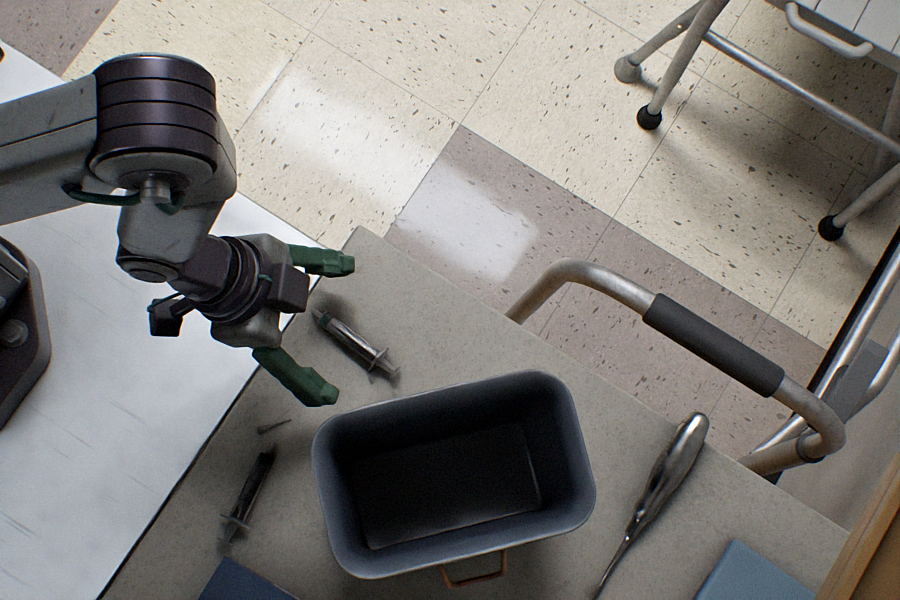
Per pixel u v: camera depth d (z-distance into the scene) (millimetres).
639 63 2135
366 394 1141
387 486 1120
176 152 663
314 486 1121
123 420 1163
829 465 1726
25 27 2152
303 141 2133
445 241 2108
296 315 1155
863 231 2149
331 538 974
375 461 1124
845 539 1135
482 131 2153
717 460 1144
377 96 2157
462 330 1158
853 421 1743
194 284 943
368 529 1111
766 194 2154
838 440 1284
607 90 2181
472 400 1016
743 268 2124
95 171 676
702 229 2135
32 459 1151
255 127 2134
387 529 1112
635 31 2207
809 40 2220
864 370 1372
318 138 2135
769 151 2172
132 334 1181
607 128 2166
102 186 715
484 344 1156
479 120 2157
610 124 2167
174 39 2161
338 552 974
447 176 2132
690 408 2068
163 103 660
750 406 2073
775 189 2157
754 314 2108
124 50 2152
